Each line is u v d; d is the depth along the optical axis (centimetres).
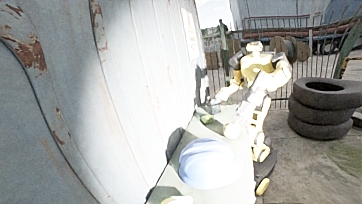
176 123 83.3
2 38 15.9
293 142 181.9
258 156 142.7
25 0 18.2
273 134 214.2
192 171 52.2
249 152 63.8
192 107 114.6
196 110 119.5
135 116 49.7
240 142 72.1
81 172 27.4
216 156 50.8
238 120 70.2
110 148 38.0
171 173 62.2
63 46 25.0
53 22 21.6
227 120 95.3
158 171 61.6
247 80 120.6
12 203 16.4
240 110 67.5
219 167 50.3
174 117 81.0
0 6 16.1
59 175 22.2
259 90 63.2
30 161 17.7
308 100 161.2
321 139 160.5
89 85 32.7
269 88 60.7
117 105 41.0
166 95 73.0
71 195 23.5
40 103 20.0
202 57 161.2
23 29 17.3
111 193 35.5
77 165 26.8
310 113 162.4
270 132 221.1
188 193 50.6
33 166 18.0
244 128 82.7
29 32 17.8
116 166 39.3
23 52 17.2
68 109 27.0
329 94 135.8
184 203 43.8
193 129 93.6
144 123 54.4
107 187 34.7
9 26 16.3
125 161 43.2
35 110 19.3
